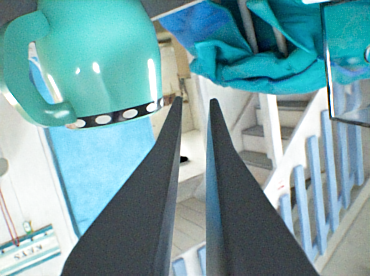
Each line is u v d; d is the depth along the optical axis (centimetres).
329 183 309.4
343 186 323.4
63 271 7.8
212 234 10.9
